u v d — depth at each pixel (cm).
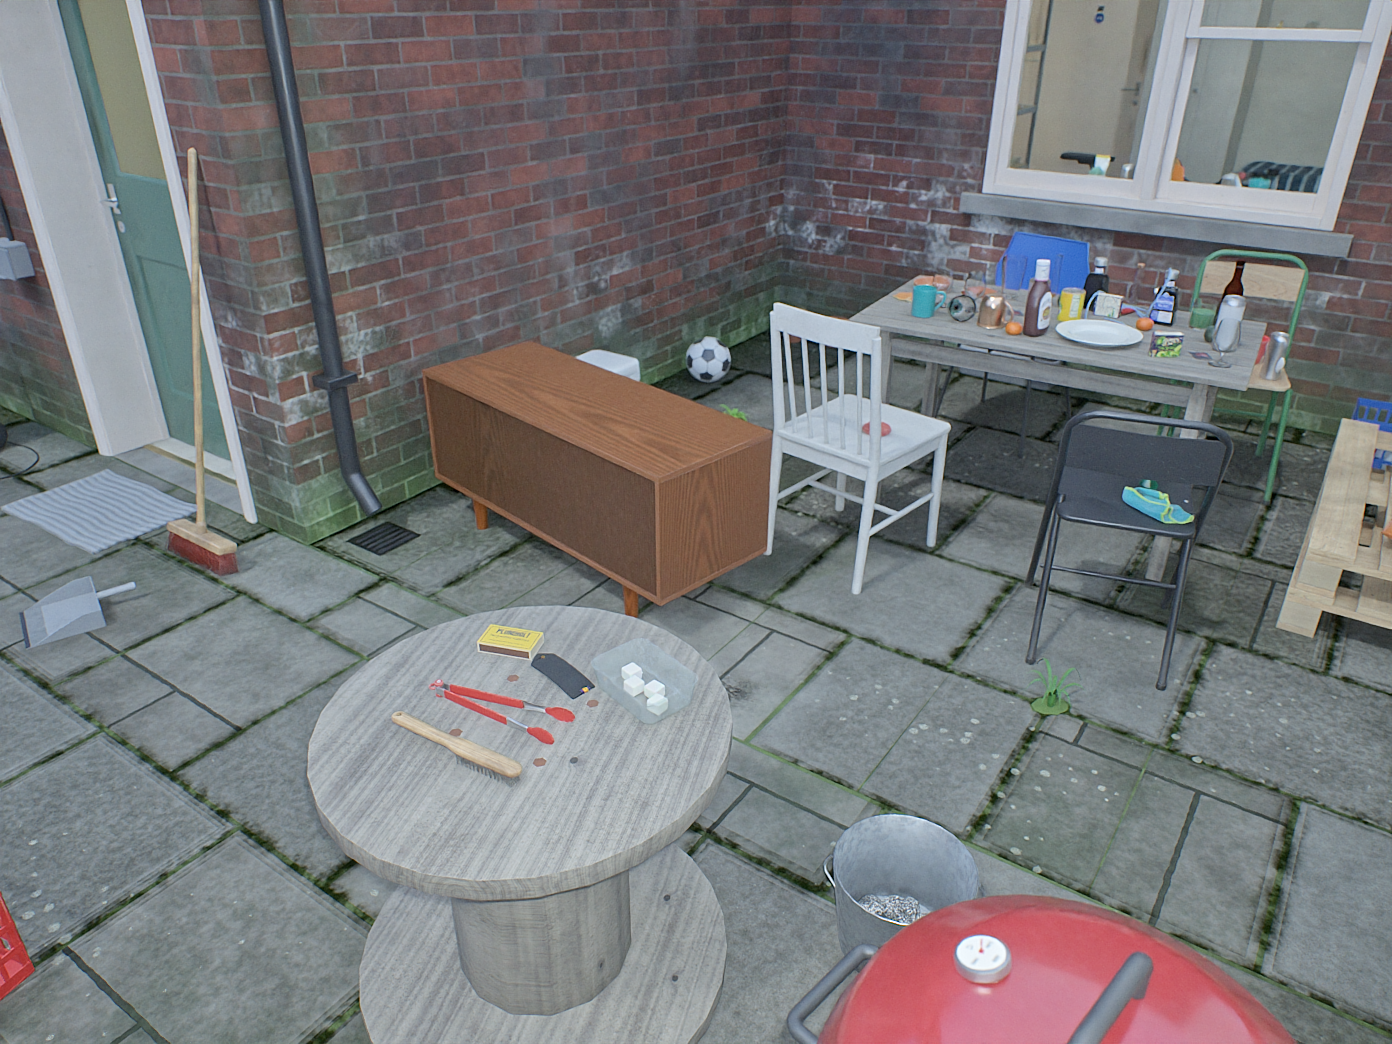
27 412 450.8
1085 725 265.6
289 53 288.1
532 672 186.2
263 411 334.1
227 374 338.3
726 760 166.7
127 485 389.8
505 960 179.0
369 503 347.7
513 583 328.0
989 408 466.9
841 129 517.0
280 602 317.4
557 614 203.5
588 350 447.7
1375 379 423.7
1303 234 414.7
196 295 310.9
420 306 362.9
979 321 338.2
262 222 304.3
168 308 394.9
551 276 415.2
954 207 498.7
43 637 299.7
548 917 174.2
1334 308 422.5
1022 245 433.3
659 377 498.8
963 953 95.1
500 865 145.2
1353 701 275.0
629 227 448.3
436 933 201.8
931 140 492.7
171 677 282.7
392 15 321.8
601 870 147.0
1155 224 445.1
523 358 355.8
